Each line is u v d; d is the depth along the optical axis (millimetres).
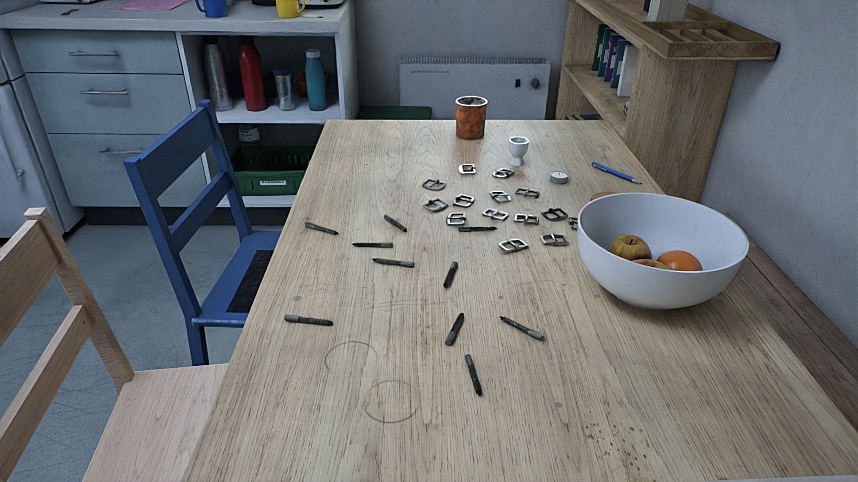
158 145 1289
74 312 1077
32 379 933
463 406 756
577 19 2659
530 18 2701
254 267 1568
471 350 847
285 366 816
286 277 1001
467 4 2666
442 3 2662
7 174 2329
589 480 664
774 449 704
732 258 925
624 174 1348
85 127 2357
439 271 1021
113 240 2555
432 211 1203
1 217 2427
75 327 1062
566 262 1048
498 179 1345
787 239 1562
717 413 751
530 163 1424
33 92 2283
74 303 1095
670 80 1821
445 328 889
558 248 1089
